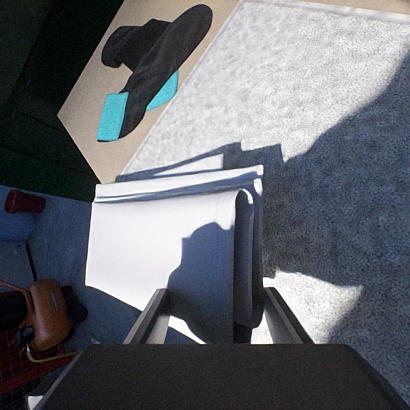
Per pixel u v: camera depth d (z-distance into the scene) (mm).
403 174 137
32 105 529
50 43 499
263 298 124
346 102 163
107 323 1418
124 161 295
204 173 160
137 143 289
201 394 51
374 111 152
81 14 516
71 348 1547
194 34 273
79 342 1518
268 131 191
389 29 159
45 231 2108
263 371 56
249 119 203
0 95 468
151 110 289
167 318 122
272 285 162
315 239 154
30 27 452
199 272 123
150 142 270
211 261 117
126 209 183
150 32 312
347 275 140
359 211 144
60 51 520
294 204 166
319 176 162
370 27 166
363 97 158
